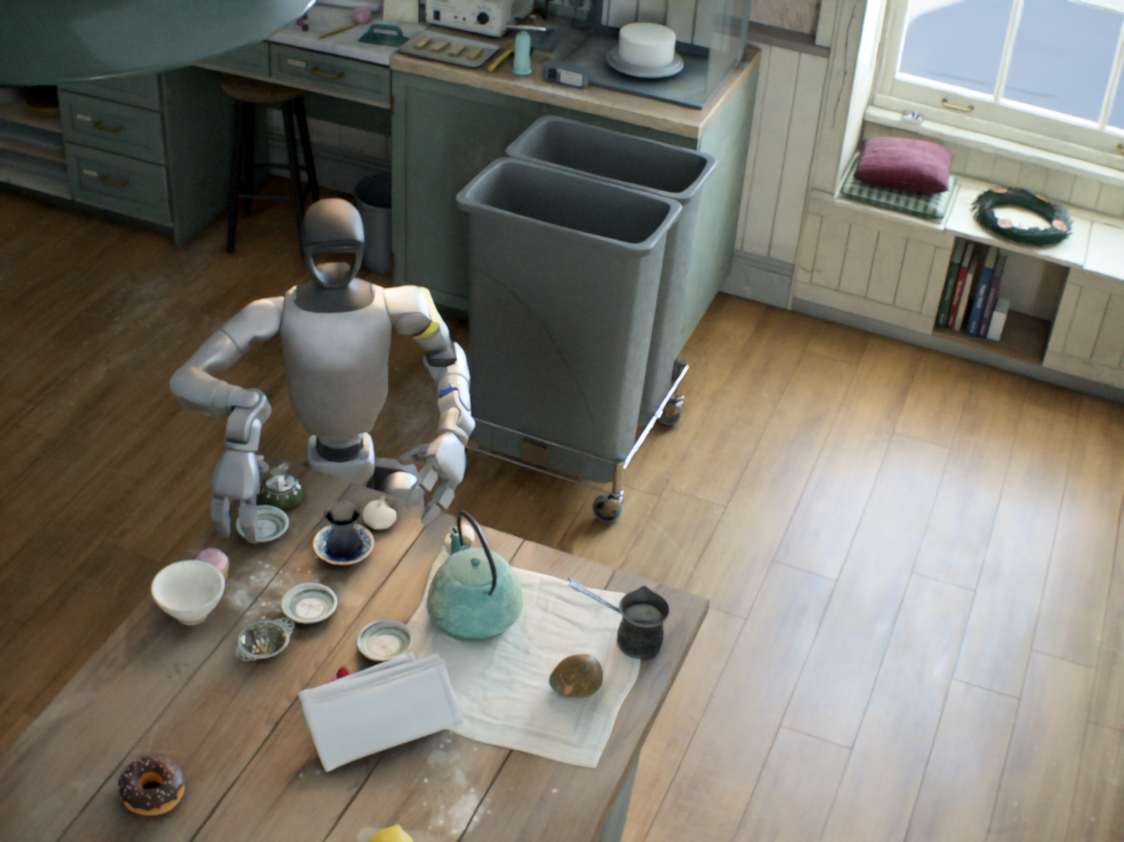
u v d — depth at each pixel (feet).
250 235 16.498
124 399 13.929
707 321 15.645
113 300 15.286
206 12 3.629
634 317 11.718
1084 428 14.540
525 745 7.553
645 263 11.465
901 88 15.417
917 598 12.408
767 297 15.942
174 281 15.646
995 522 13.275
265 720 7.565
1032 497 13.599
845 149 14.885
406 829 7.072
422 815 7.149
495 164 12.117
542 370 12.294
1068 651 11.971
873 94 15.514
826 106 14.430
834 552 12.824
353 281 8.896
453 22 14.104
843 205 14.830
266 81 15.117
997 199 14.886
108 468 13.095
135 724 7.464
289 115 15.205
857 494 13.485
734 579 12.476
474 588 7.950
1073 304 14.507
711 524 13.029
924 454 14.030
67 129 15.761
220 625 8.091
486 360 12.504
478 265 11.938
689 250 12.721
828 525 13.111
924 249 14.878
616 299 11.572
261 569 8.476
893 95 15.498
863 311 15.539
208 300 15.387
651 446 13.869
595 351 11.941
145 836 6.898
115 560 12.146
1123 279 14.030
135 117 15.275
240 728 7.506
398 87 13.792
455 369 9.356
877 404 14.639
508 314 12.110
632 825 10.336
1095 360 14.777
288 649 7.986
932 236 14.731
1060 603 12.442
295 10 3.887
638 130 13.066
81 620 11.556
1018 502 13.527
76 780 7.130
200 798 7.118
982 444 14.216
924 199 14.664
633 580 8.612
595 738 7.621
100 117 15.497
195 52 3.629
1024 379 15.172
